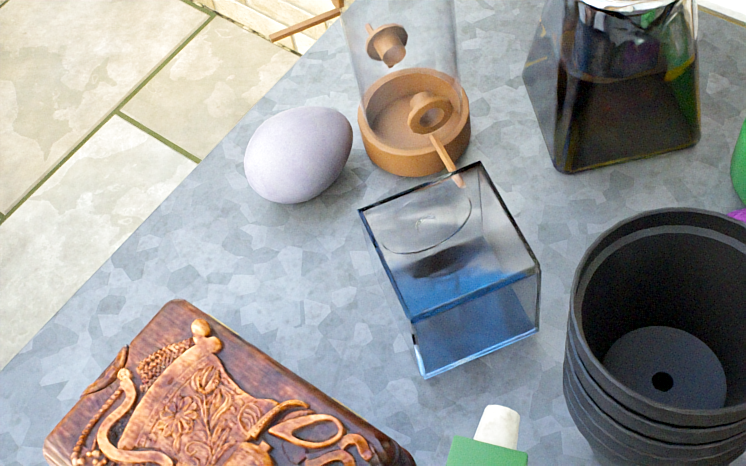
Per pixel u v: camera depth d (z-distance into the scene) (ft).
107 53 6.458
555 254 1.893
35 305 5.454
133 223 5.668
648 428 1.242
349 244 1.972
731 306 1.394
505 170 2.017
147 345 1.706
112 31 6.565
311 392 1.616
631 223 1.325
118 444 1.595
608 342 1.493
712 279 1.391
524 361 1.782
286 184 1.910
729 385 1.438
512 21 2.238
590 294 1.349
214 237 2.028
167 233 2.051
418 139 2.048
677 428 1.222
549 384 1.751
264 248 1.996
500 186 1.997
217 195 2.087
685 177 1.946
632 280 1.419
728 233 1.323
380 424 1.755
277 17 6.008
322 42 2.287
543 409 1.727
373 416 1.765
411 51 2.232
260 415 1.590
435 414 1.750
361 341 1.850
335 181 2.063
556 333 1.803
